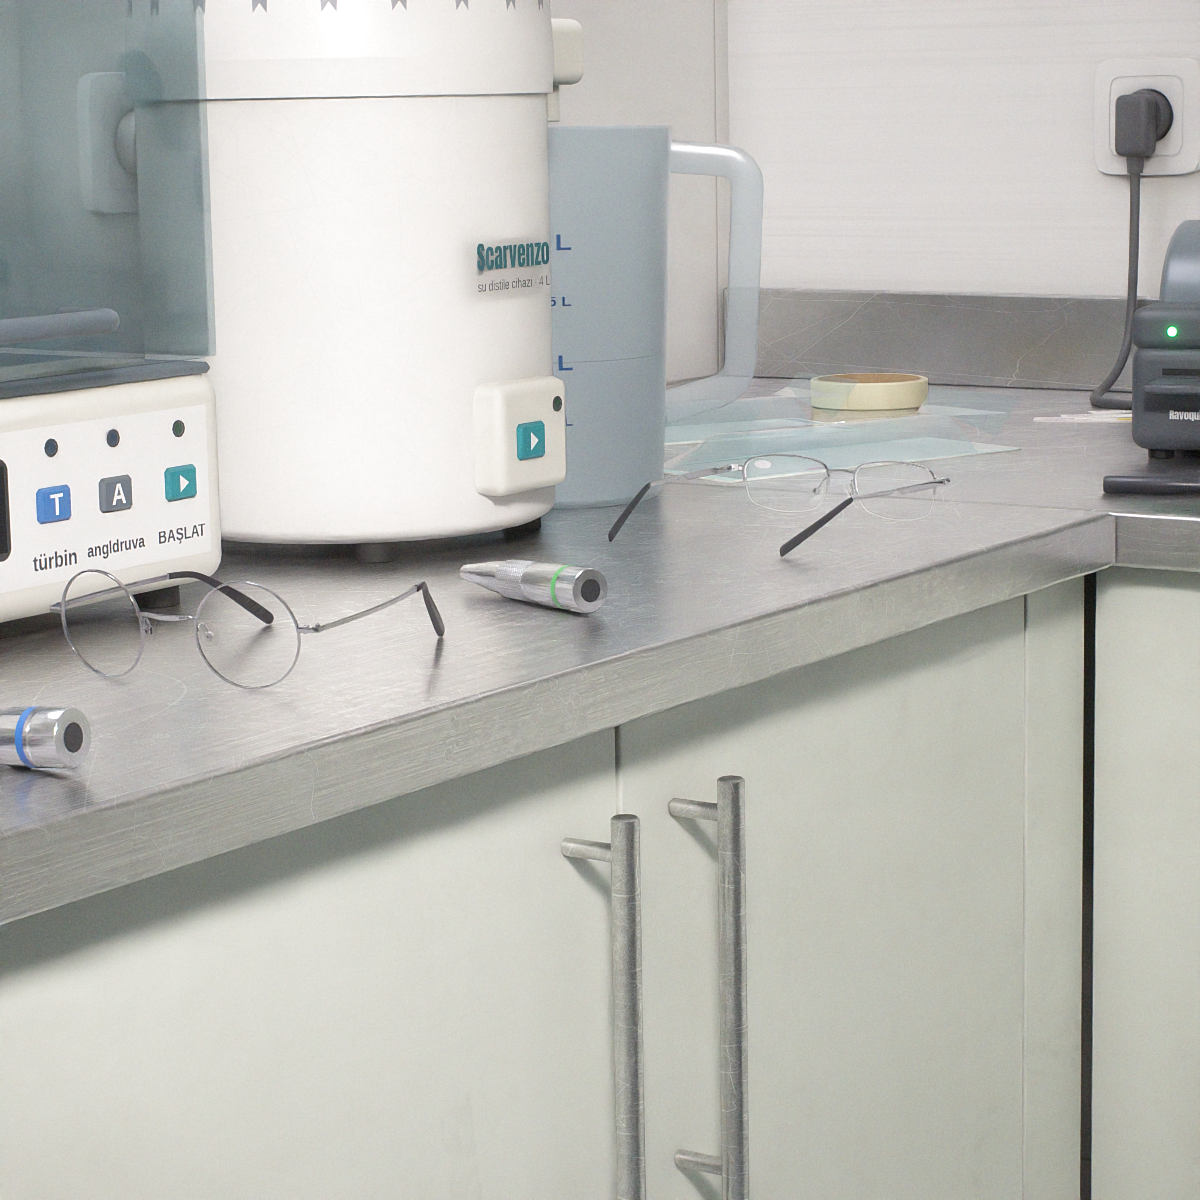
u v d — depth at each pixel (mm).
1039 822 1665
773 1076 1445
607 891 1314
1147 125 2217
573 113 2271
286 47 1460
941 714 1559
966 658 1578
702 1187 1398
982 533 1573
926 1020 1571
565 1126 1301
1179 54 2234
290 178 1474
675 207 2395
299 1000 1145
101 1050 1057
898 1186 1559
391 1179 1201
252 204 1481
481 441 1514
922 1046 1569
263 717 1140
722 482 1797
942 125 2347
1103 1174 1741
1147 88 2242
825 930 1476
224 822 1055
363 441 1494
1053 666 1665
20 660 1266
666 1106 1367
